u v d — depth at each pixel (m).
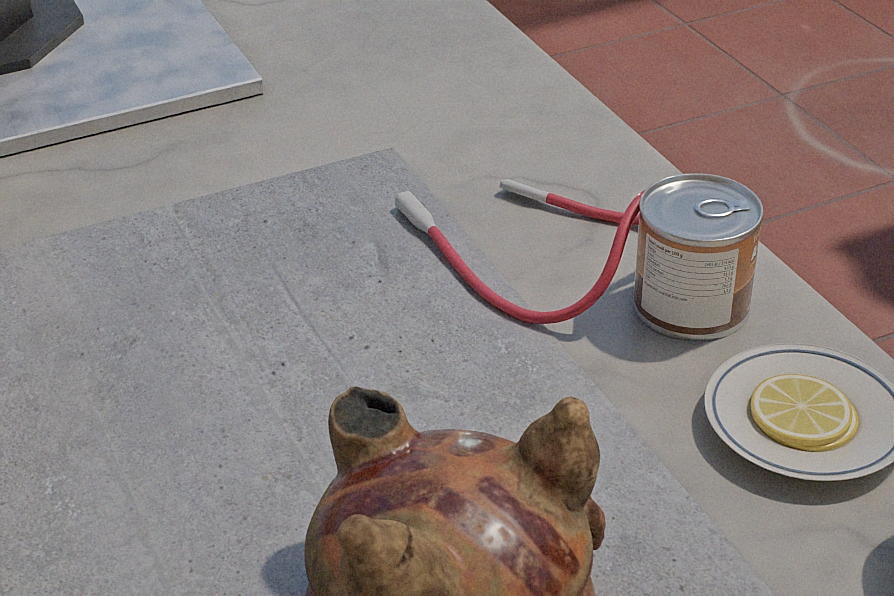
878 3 2.996
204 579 0.766
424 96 1.179
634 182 1.070
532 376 0.893
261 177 1.085
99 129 1.138
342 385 0.890
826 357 0.884
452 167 1.091
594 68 2.796
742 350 0.912
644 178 1.074
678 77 2.761
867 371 0.871
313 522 0.715
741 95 2.701
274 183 1.074
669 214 0.904
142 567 0.774
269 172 1.091
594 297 0.911
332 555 0.687
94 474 0.831
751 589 0.754
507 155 1.104
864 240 2.321
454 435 0.734
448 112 1.157
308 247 1.008
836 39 2.872
